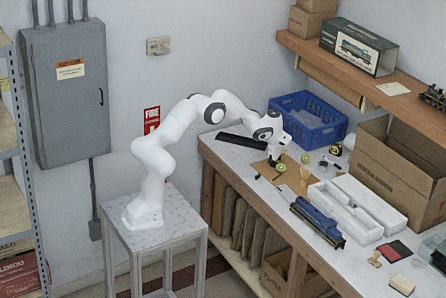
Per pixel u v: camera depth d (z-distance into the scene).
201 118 2.623
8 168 2.840
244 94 3.453
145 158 2.537
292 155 3.271
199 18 3.012
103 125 2.881
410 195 2.735
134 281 2.645
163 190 2.667
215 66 3.229
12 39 2.536
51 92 2.637
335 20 3.076
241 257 3.549
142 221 2.678
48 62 2.555
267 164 3.181
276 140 2.978
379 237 2.697
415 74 2.899
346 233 2.739
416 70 2.887
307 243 2.674
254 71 3.403
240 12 3.133
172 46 3.010
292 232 2.769
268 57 3.407
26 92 2.700
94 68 2.694
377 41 2.868
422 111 2.604
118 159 3.193
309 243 2.666
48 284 2.754
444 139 2.461
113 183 3.259
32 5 2.474
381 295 2.416
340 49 3.014
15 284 2.709
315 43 3.183
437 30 2.713
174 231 2.679
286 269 3.476
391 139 3.097
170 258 3.239
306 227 2.759
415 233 2.766
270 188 3.001
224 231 3.682
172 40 2.992
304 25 3.179
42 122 2.689
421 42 2.815
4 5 2.441
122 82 2.958
